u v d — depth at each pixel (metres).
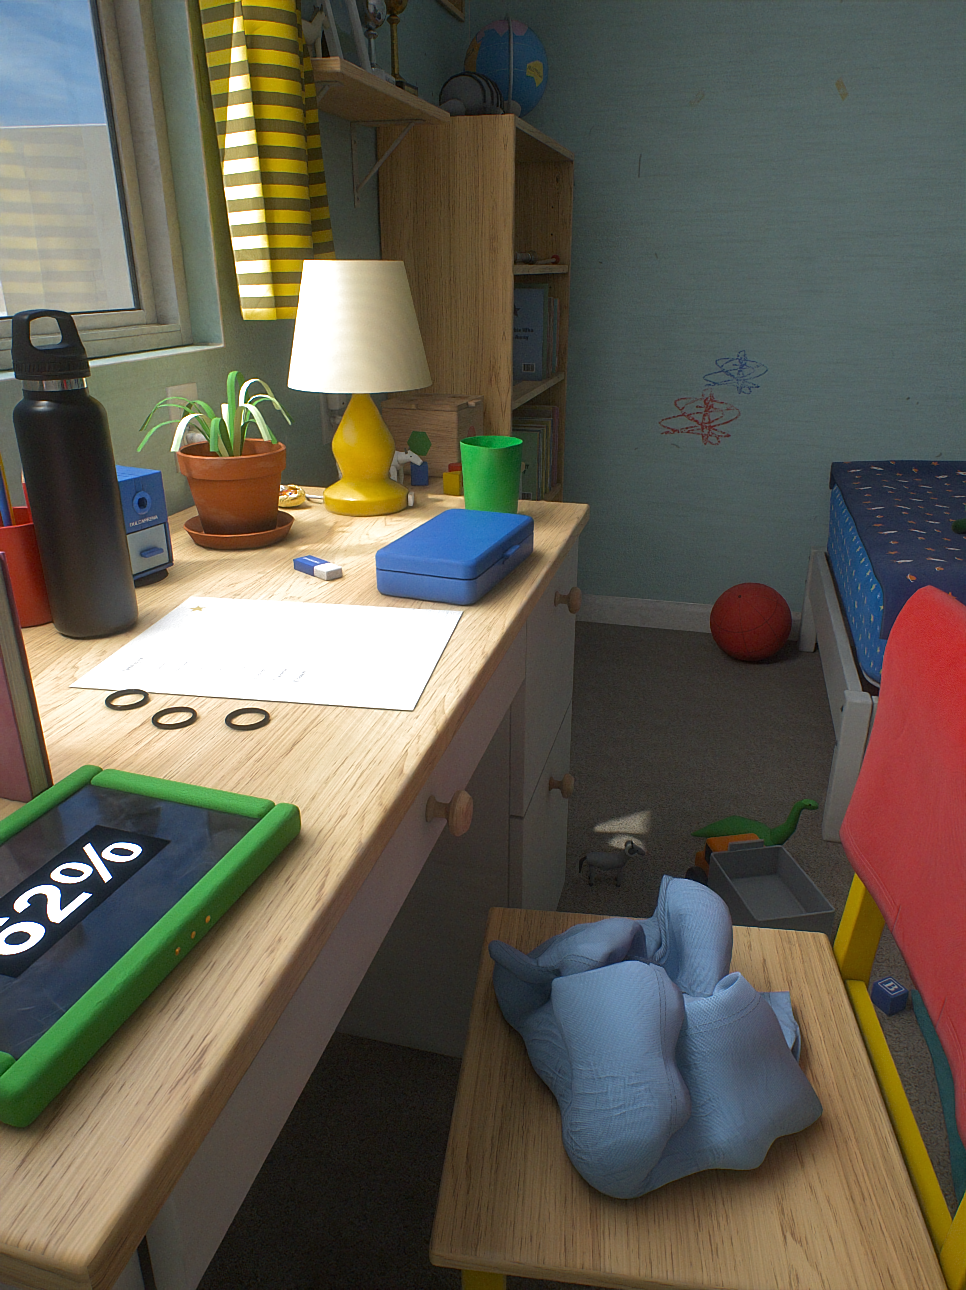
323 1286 0.984
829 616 2.027
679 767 1.989
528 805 1.117
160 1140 0.352
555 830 1.354
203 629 0.840
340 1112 1.182
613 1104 0.630
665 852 1.701
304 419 1.628
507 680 0.921
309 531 1.154
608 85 2.277
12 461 0.975
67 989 0.403
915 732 0.719
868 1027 0.817
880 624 1.584
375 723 0.669
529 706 1.052
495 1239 0.622
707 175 2.293
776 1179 0.662
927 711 0.695
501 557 0.956
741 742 2.094
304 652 0.790
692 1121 0.662
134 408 1.164
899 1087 0.758
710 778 1.947
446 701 0.703
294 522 1.195
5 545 0.814
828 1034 0.786
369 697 0.707
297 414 1.600
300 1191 1.083
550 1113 0.713
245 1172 0.445
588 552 2.735
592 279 2.451
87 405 0.762
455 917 1.167
